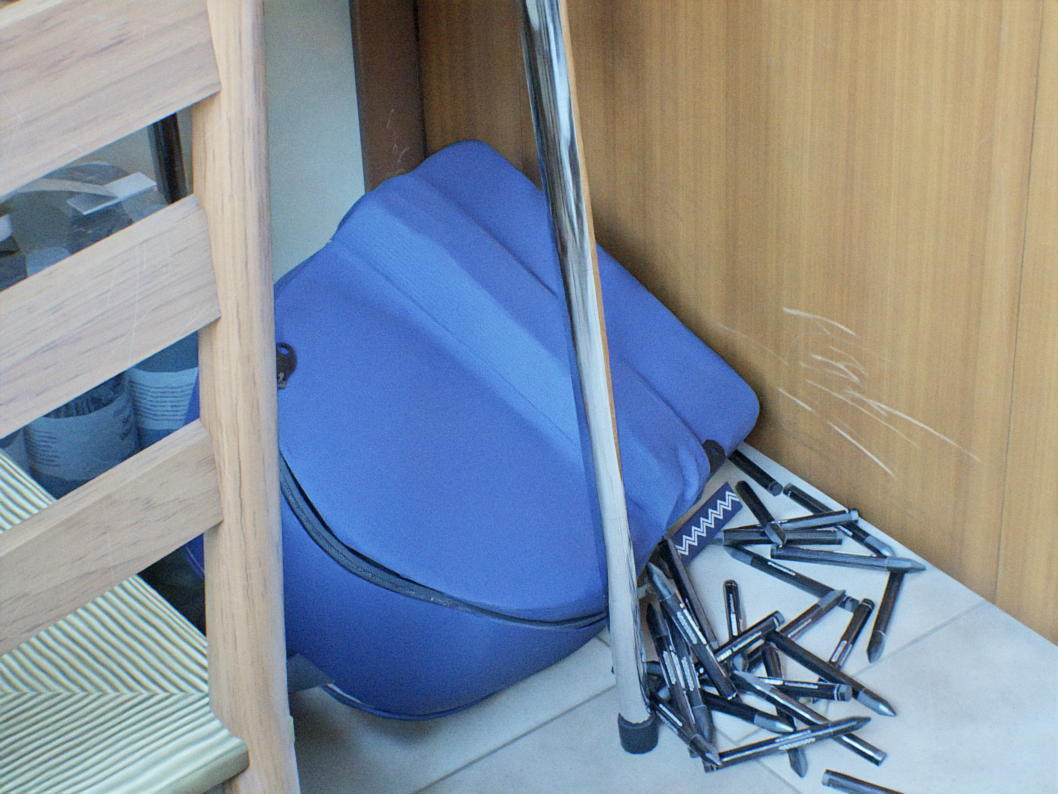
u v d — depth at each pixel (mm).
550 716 1872
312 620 1720
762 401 2084
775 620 1891
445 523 1722
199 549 1746
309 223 2333
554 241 1611
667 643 1860
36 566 1036
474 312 1841
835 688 1820
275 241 2318
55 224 2164
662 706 1833
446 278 1842
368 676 1732
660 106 2045
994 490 1891
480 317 1841
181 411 1895
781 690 1842
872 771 1812
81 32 913
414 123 2340
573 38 2106
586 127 2139
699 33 1969
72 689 1215
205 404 1077
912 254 1866
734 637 1883
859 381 1972
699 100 2001
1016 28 1695
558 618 1757
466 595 1703
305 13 2229
